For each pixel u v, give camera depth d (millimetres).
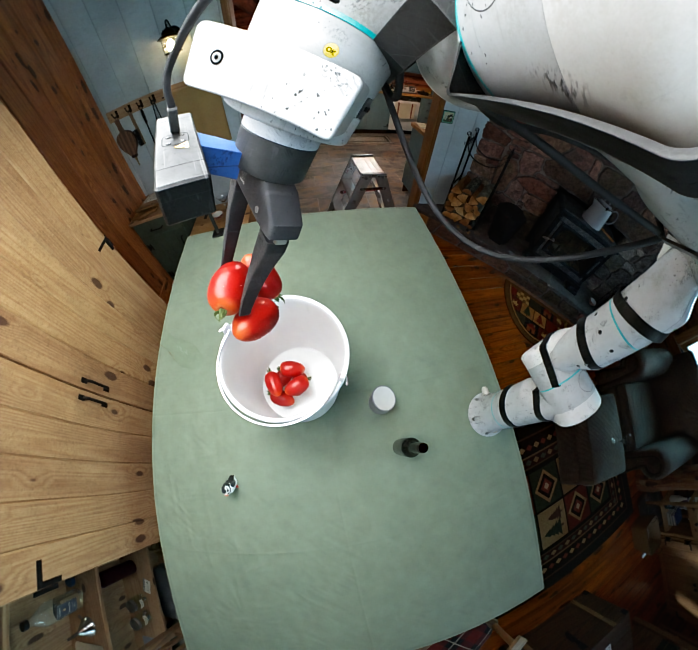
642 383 1327
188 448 634
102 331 620
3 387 214
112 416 597
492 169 1840
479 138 1666
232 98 79
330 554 524
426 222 2393
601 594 739
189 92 919
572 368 362
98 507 394
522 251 2115
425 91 3500
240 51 60
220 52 59
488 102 58
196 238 1071
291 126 106
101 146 869
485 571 483
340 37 66
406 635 381
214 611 378
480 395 754
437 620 405
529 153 1493
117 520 442
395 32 61
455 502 605
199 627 334
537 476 1354
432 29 53
